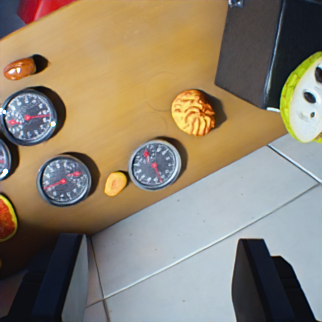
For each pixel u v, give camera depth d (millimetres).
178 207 605
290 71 450
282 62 444
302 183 533
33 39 507
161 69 563
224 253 484
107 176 598
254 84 474
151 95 573
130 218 631
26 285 99
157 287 478
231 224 524
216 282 448
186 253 511
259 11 467
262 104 458
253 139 636
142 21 534
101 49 534
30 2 920
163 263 512
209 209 571
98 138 575
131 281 505
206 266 477
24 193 575
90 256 586
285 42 437
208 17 553
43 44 513
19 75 497
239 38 516
